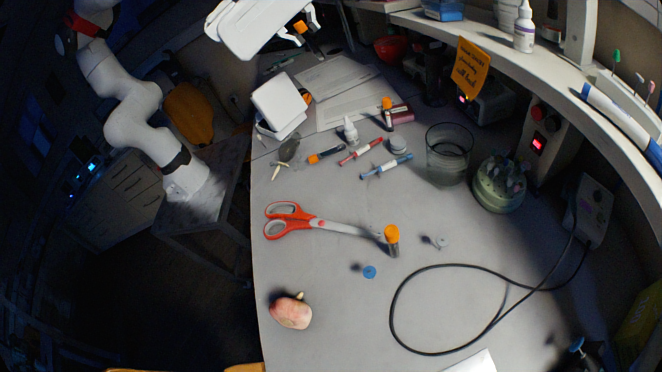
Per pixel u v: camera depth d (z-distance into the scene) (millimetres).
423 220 315
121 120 413
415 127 440
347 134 436
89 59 290
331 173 429
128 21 1102
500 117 366
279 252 354
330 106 577
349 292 283
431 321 226
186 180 655
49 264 1269
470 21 267
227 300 1176
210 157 797
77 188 1481
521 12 143
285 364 236
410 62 550
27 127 934
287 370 230
